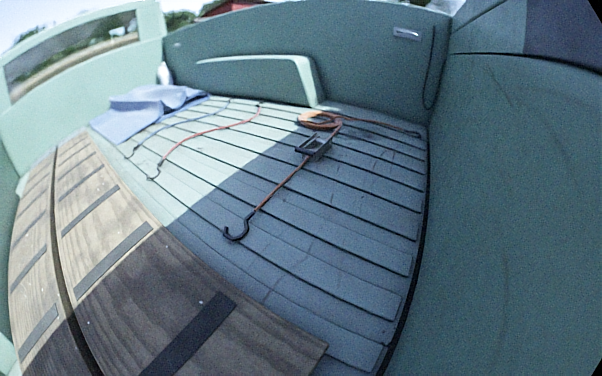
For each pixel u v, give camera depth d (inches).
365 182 17.16
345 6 22.49
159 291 8.49
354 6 21.82
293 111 30.44
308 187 16.76
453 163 10.98
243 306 8.31
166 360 5.82
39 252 8.35
